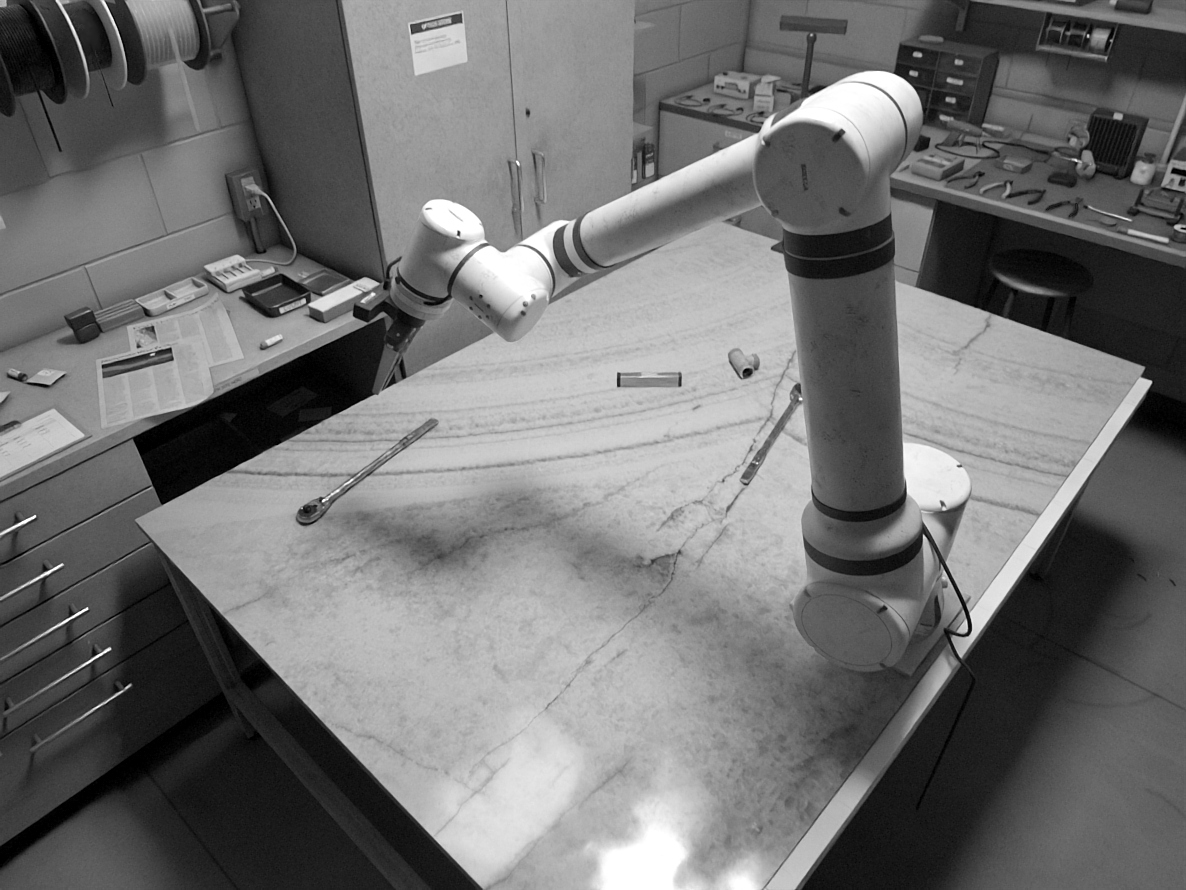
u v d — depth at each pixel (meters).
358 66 1.682
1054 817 1.890
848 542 1.076
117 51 1.568
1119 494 2.750
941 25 2.937
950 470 1.273
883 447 1.015
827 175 0.833
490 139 2.022
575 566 1.530
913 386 1.967
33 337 1.870
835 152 0.817
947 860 1.820
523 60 1.997
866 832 1.875
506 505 1.662
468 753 1.236
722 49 3.362
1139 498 2.733
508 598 1.472
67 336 1.872
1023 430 1.830
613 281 2.397
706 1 3.165
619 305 2.287
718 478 1.717
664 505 1.656
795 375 2.009
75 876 1.808
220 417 2.173
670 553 1.553
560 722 1.276
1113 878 1.777
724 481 1.710
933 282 2.828
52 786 1.801
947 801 1.928
